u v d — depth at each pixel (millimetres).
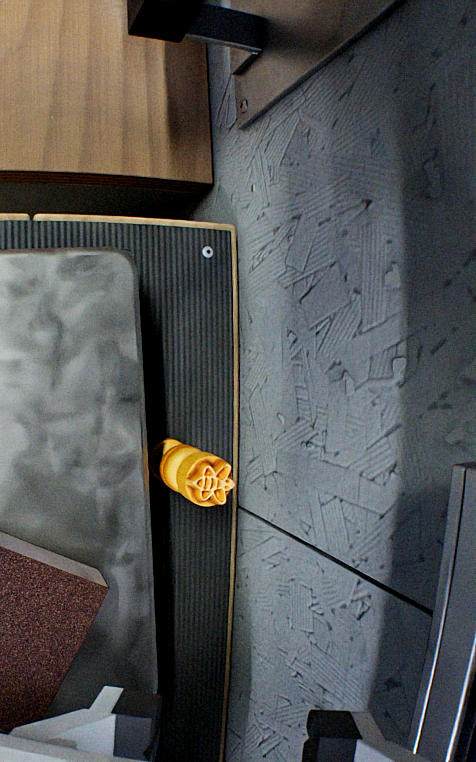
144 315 318
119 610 292
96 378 265
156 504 342
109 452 274
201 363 334
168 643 364
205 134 347
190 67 334
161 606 357
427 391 196
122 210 425
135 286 263
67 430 266
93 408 267
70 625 256
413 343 201
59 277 251
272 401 317
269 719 339
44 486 267
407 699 212
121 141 332
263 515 338
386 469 224
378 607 232
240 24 257
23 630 250
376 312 221
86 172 330
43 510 269
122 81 323
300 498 295
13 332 249
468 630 100
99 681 297
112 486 278
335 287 247
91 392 266
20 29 298
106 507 279
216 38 255
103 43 314
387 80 188
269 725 339
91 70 316
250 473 352
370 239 217
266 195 296
